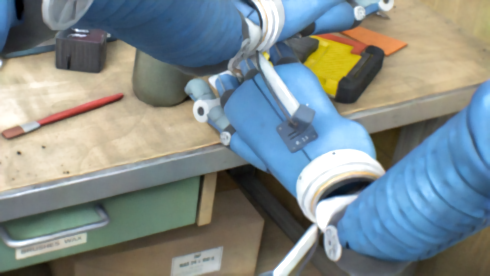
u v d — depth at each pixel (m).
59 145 1.025
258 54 0.825
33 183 0.958
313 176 0.821
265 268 1.718
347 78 1.153
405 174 0.624
